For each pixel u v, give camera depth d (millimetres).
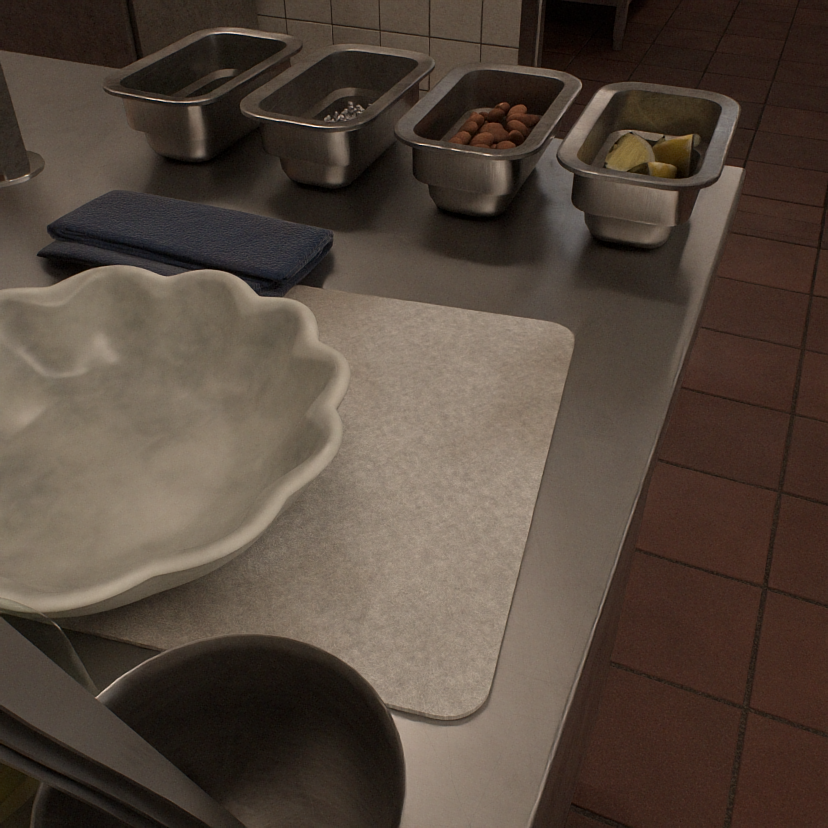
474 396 510
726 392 1965
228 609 396
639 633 1481
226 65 835
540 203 697
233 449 454
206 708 270
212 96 694
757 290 2281
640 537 1642
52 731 202
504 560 417
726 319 2181
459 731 354
